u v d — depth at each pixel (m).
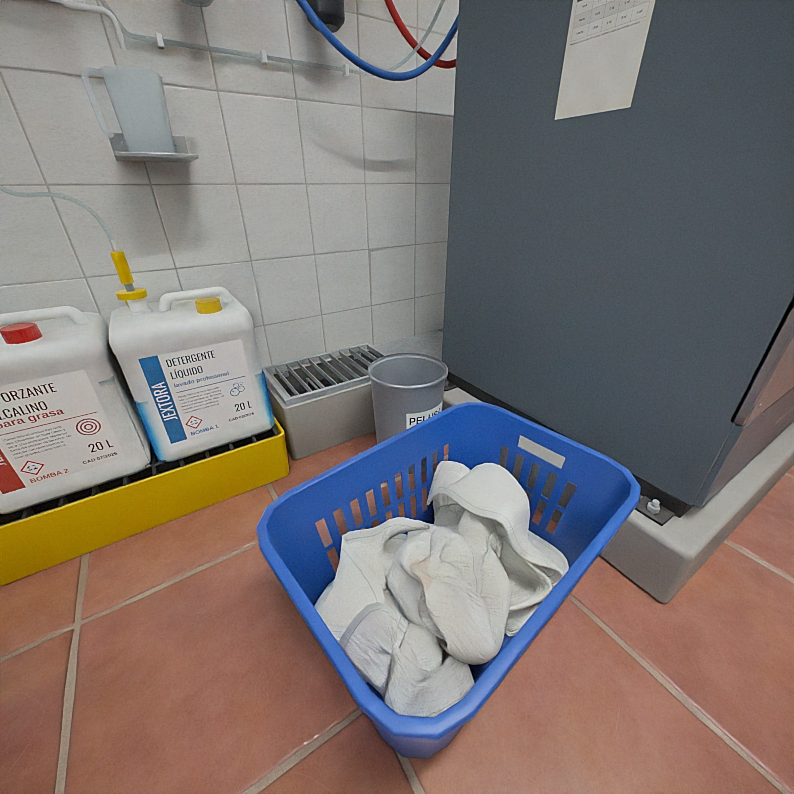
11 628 0.707
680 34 0.540
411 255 1.415
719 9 0.501
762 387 0.572
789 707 0.587
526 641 0.426
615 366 0.757
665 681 0.622
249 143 0.997
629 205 0.656
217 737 0.563
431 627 0.598
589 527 0.749
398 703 0.471
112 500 0.828
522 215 0.842
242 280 1.125
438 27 1.140
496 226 0.911
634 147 0.626
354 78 1.071
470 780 0.519
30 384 0.702
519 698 0.602
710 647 0.665
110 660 0.657
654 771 0.525
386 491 1.016
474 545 0.713
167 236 0.982
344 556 0.694
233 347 0.879
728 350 0.594
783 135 0.484
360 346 1.403
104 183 0.876
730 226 0.552
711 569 0.800
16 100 0.756
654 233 0.636
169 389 0.839
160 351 0.799
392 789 0.512
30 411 0.718
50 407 0.733
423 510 0.955
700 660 0.647
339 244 1.244
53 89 0.777
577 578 0.496
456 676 0.541
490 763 0.534
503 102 0.805
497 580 0.686
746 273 0.551
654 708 0.588
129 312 0.860
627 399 0.755
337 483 0.698
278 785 0.517
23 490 0.765
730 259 0.562
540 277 0.847
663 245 0.629
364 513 0.765
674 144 0.580
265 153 1.026
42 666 0.650
